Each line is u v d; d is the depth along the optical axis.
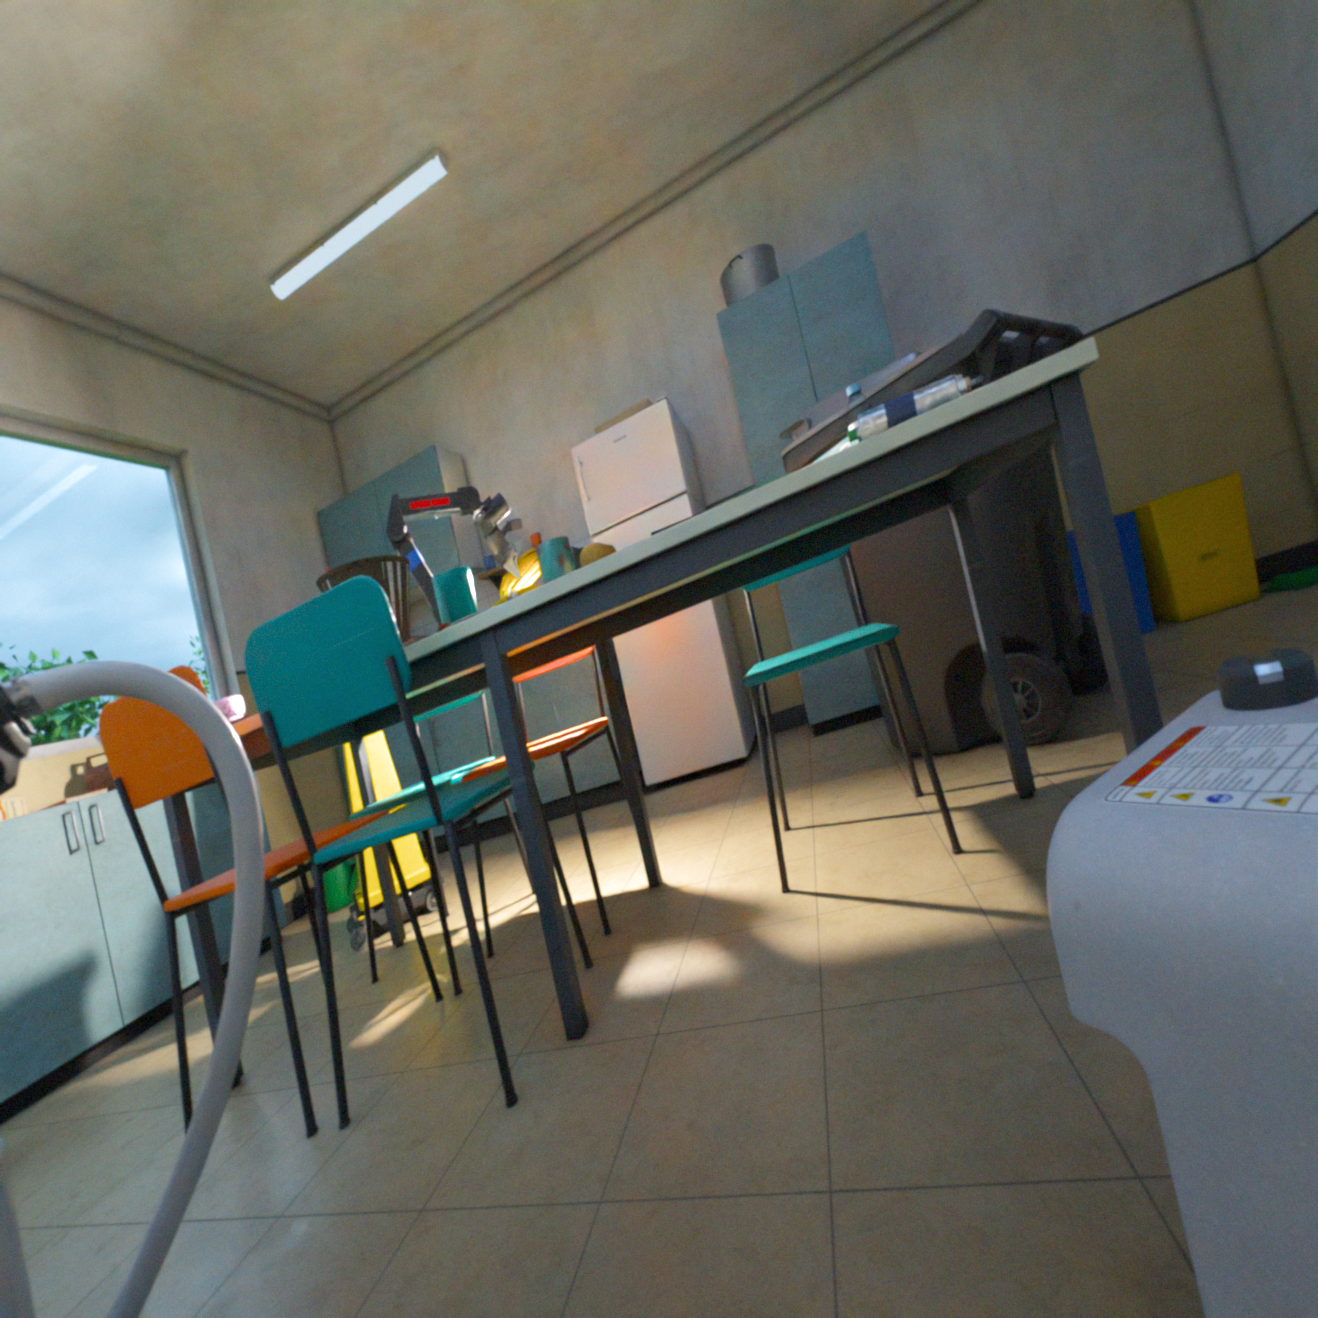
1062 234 2.946
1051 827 1.331
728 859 1.851
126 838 2.374
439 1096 1.184
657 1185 0.801
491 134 2.821
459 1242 0.828
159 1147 1.395
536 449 3.943
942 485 1.533
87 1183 1.355
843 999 1.027
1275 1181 0.387
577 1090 1.049
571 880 2.220
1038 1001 0.868
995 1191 0.640
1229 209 2.736
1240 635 2.152
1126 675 0.869
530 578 1.955
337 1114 1.255
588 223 3.589
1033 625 1.834
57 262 2.662
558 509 3.915
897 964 1.065
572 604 1.155
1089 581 0.898
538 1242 0.782
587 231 3.650
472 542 3.993
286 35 2.169
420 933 1.615
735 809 2.336
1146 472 2.888
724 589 1.731
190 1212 1.114
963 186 3.072
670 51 2.747
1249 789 0.433
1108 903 0.454
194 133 2.367
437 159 2.788
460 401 4.111
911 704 1.402
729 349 3.038
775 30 2.833
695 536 1.050
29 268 2.643
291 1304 0.830
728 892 1.617
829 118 3.259
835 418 2.078
